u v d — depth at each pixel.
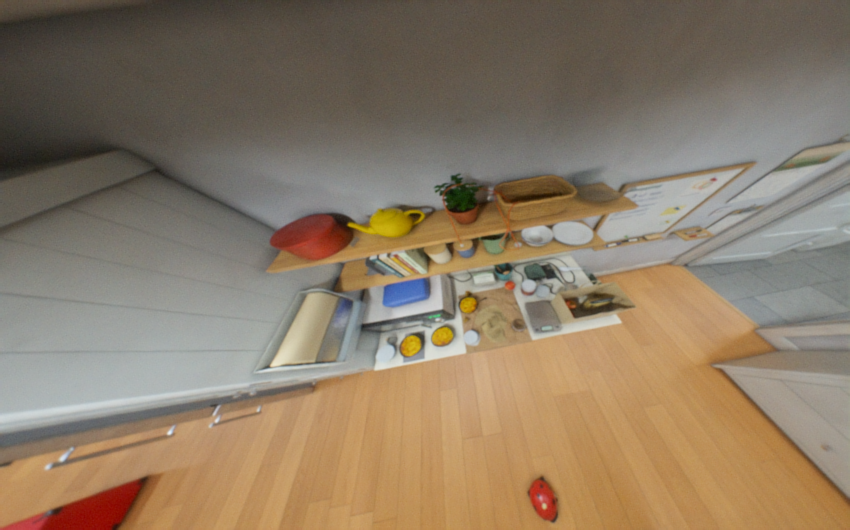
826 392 0.961
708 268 2.093
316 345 0.689
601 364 1.577
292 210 0.686
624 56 0.459
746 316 1.713
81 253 0.375
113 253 0.408
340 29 0.352
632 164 0.772
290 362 0.598
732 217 1.382
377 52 0.385
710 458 1.176
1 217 0.313
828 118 0.735
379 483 1.248
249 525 1.183
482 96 0.481
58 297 0.344
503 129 0.562
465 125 0.534
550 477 1.190
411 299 0.972
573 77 0.478
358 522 1.147
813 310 1.691
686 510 1.058
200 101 0.403
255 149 0.498
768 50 0.499
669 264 2.181
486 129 0.553
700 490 1.099
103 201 0.415
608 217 1.082
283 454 1.396
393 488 1.226
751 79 0.557
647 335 1.692
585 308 1.081
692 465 1.164
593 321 1.083
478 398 1.505
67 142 0.424
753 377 1.246
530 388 1.515
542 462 1.237
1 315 0.301
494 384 1.559
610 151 0.697
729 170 0.884
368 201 0.709
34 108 0.372
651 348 1.619
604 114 0.574
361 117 0.476
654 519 1.049
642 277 2.101
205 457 1.431
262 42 0.350
